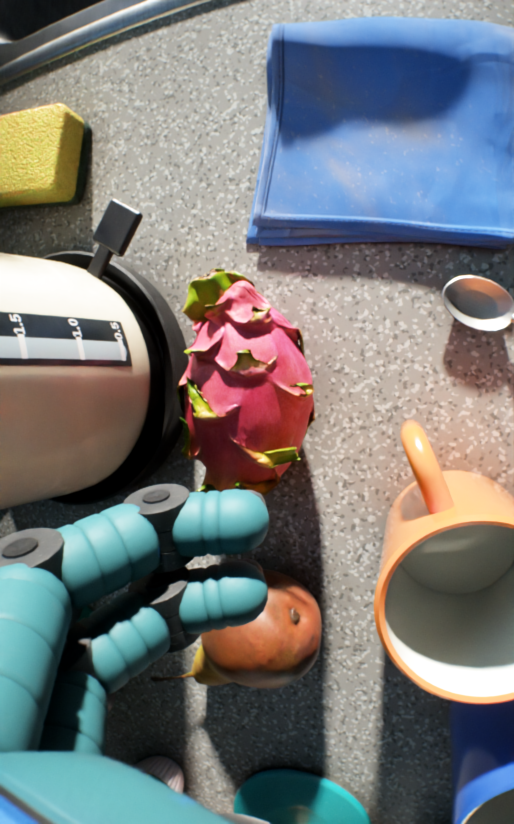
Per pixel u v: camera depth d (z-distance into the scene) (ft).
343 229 0.812
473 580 0.786
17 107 1.069
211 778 1.035
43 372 0.634
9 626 0.188
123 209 0.832
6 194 0.968
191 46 0.900
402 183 0.768
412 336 0.808
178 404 0.913
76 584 0.253
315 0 0.805
